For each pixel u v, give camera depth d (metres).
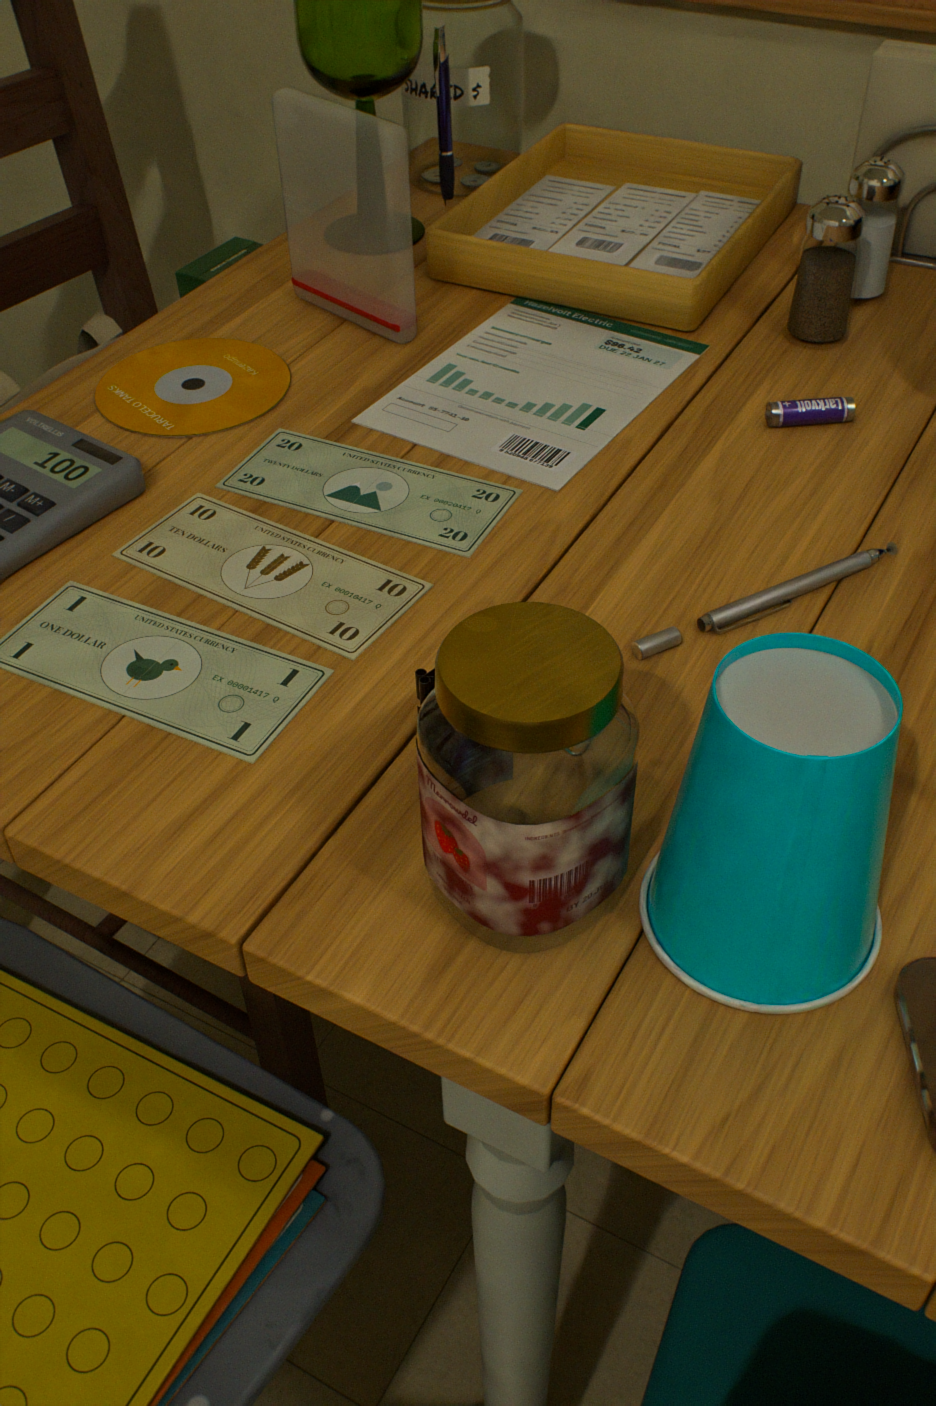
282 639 0.614
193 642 0.612
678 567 0.648
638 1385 1.066
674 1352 0.654
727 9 0.997
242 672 0.595
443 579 0.645
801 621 0.615
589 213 0.951
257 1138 0.729
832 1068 0.441
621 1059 0.445
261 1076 0.773
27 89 1.031
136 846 0.520
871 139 0.862
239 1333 0.665
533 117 1.130
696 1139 0.423
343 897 0.499
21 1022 0.789
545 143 0.990
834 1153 0.418
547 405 0.764
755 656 0.436
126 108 1.348
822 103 1.004
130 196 1.420
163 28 1.265
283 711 0.575
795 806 0.402
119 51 1.308
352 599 0.633
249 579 0.647
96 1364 0.642
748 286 0.876
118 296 1.168
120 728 0.571
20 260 1.074
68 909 1.441
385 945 0.482
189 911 0.496
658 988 0.466
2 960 0.839
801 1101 0.432
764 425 0.745
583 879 0.456
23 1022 0.789
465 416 0.757
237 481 0.713
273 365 0.807
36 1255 0.683
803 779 0.395
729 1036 0.451
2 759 0.559
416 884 0.503
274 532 0.676
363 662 0.600
